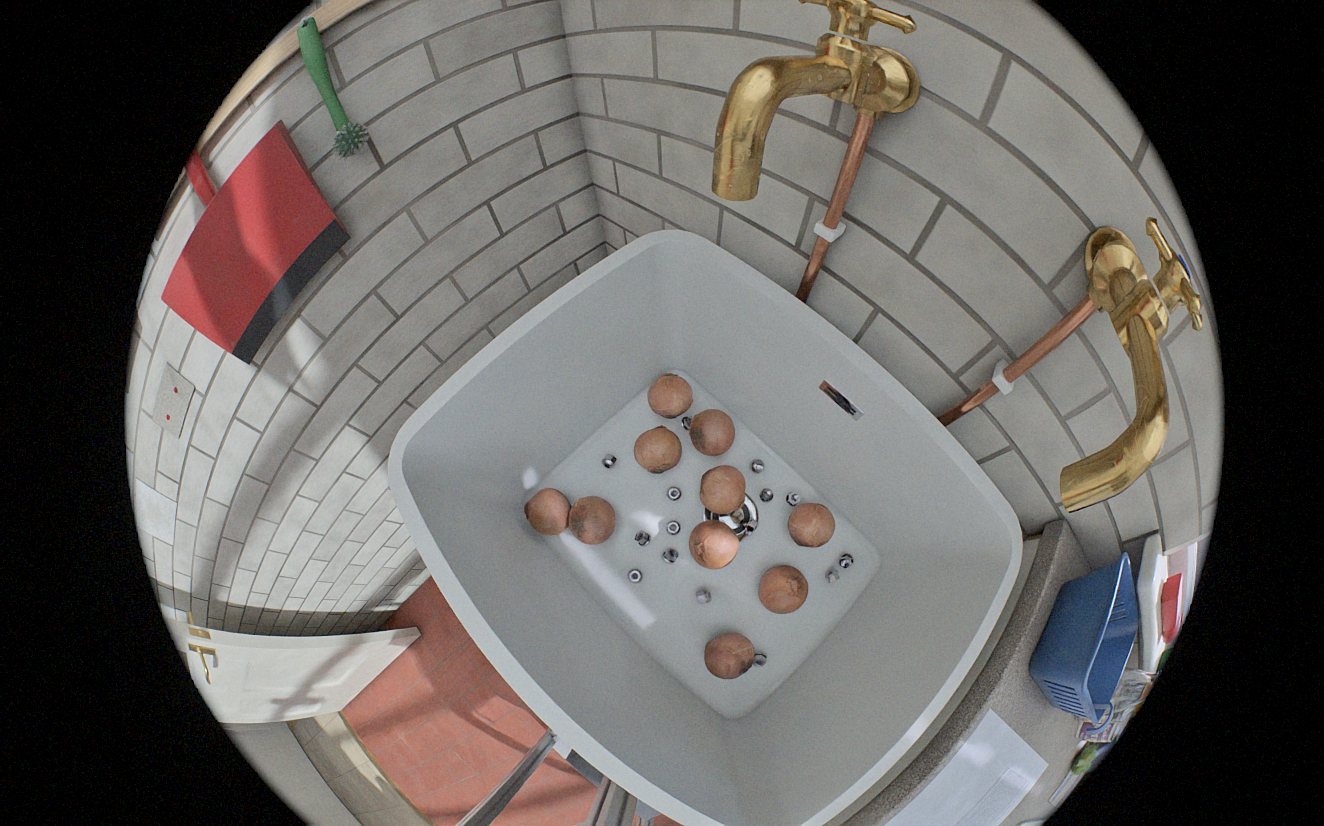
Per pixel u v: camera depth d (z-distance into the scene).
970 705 0.154
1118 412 0.107
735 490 0.475
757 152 0.114
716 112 0.264
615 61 0.267
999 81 0.060
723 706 0.406
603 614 0.451
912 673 0.229
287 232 0.162
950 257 0.205
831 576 0.466
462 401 0.317
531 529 0.500
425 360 0.522
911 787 0.116
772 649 0.442
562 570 0.470
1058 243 0.108
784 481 0.549
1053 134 0.055
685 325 0.510
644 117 0.330
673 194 0.417
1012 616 0.195
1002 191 0.126
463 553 0.276
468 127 0.293
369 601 0.752
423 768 0.604
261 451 0.272
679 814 0.147
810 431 0.444
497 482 0.456
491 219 0.441
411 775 0.560
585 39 0.250
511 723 0.789
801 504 0.490
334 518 0.497
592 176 0.514
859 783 0.145
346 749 0.499
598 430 0.587
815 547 0.466
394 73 0.148
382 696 0.742
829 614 0.459
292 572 0.407
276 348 0.245
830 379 0.350
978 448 0.296
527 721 0.799
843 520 0.518
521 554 0.394
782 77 0.085
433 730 0.720
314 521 0.443
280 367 0.264
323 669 0.456
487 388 0.335
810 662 0.410
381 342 0.420
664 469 0.519
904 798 0.109
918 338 0.291
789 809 0.160
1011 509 0.239
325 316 0.303
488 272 0.512
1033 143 0.076
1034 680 0.126
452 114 0.260
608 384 0.517
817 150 0.229
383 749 0.594
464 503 0.360
